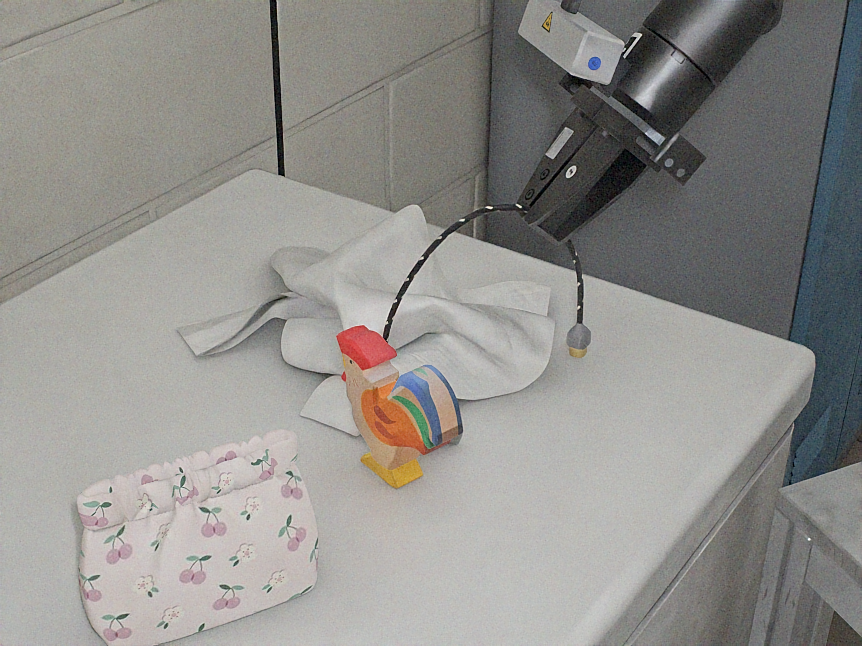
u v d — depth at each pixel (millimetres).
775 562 946
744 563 1022
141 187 1296
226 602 739
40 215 1197
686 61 756
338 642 740
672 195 1711
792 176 1603
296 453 733
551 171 803
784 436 1014
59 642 737
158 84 1272
